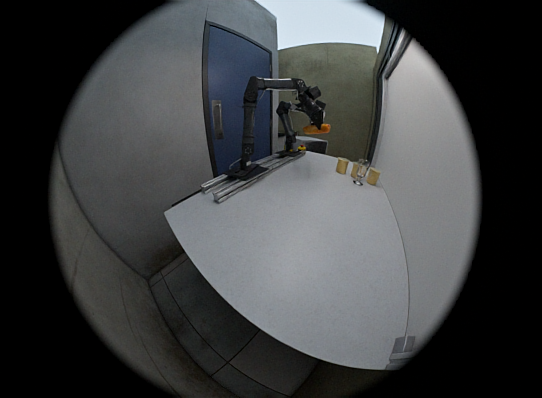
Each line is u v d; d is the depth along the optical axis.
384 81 0.419
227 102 0.886
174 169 0.754
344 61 1.149
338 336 0.108
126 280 0.372
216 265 0.257
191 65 0.470
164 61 0.307
